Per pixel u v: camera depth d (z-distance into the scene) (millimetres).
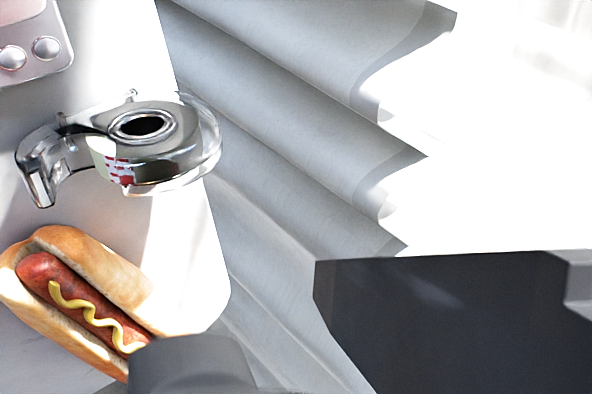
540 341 90
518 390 95
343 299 142
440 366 112
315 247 800
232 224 1149
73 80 358
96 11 345
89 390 499
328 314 150
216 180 1137
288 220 828
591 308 85
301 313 1026
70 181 391
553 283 88
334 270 146
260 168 861
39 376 463
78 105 368
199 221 468
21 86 345
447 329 110
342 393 1118
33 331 438
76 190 397
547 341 89
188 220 462
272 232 1045
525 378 94
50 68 335
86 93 367
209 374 52
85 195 403
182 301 504
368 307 133
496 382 99
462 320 106
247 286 1127
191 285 500
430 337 114
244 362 58
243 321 1305
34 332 439
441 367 111
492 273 99
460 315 106
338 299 144
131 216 431
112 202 417
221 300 530
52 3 318
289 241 999
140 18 361
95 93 370
